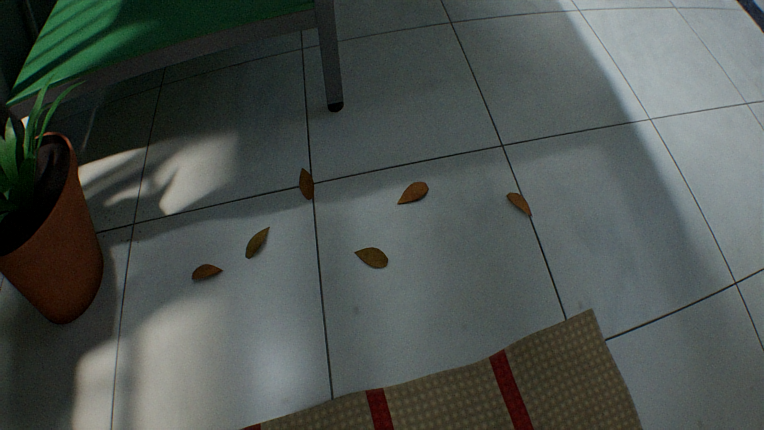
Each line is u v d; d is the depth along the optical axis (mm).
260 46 1289
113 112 1192
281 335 814
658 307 790
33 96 899
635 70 1168
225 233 940
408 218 937
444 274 865
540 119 1072
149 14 994
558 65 1181
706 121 1055
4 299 863
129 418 726
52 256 719
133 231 956
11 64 1114
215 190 1005
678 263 837
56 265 735
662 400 694
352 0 1389
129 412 733
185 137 1106
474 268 868
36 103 744
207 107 1161
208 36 937
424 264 879
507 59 1198
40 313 844
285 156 1047
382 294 850
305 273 881
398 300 841
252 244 916
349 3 1380
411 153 1031
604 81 1143
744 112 1074
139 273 895
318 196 979
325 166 1023
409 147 1041
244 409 741
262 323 828
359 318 826
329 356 790
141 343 808
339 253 901
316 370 776
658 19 1315
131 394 752
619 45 1231
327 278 873
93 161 1090
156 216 975
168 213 977
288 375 773
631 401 695
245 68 1238
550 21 1295
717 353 722
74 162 763
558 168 988
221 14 950
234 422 728
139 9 1017
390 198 967
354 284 863
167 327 827
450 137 1051
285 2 951
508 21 1295
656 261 845
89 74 913
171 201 996
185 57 953
